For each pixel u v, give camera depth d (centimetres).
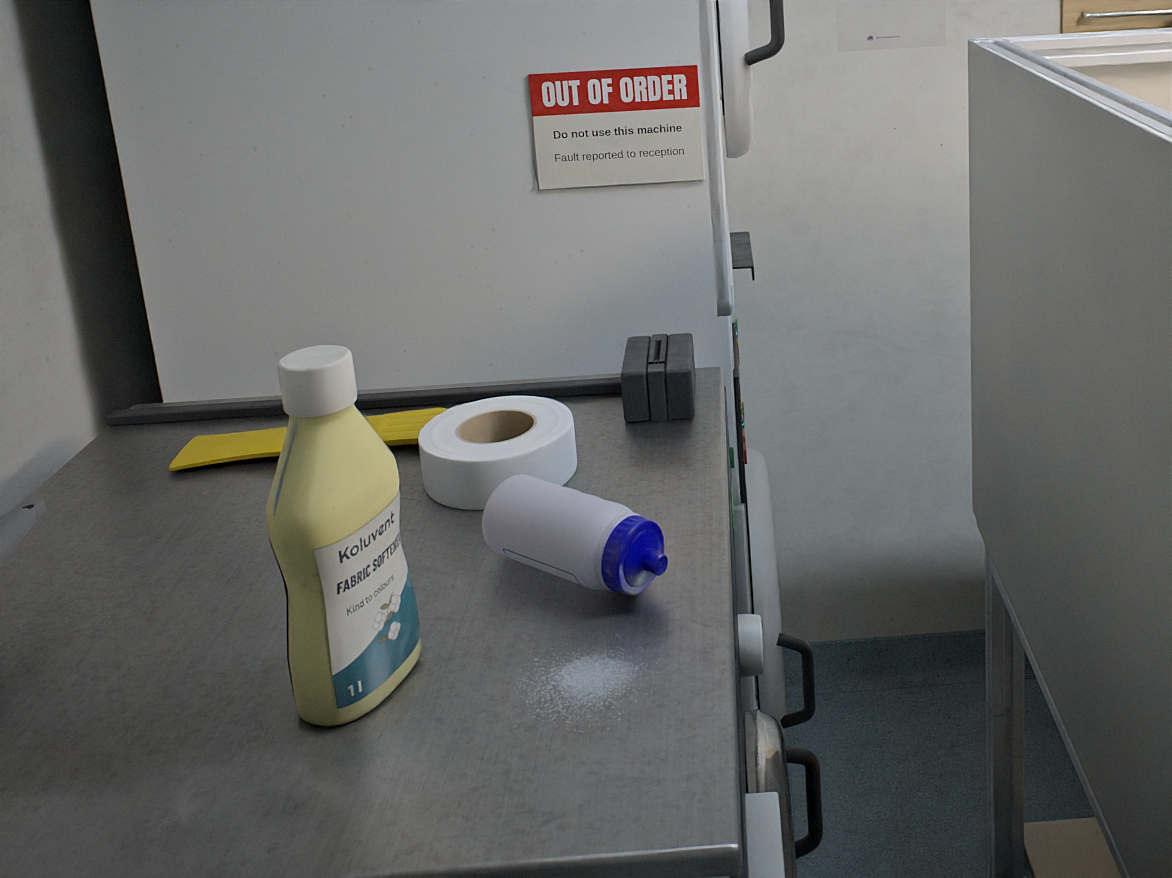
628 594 97.3
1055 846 182.9
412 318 152.7
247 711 87.1
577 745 81.8
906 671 259.5
